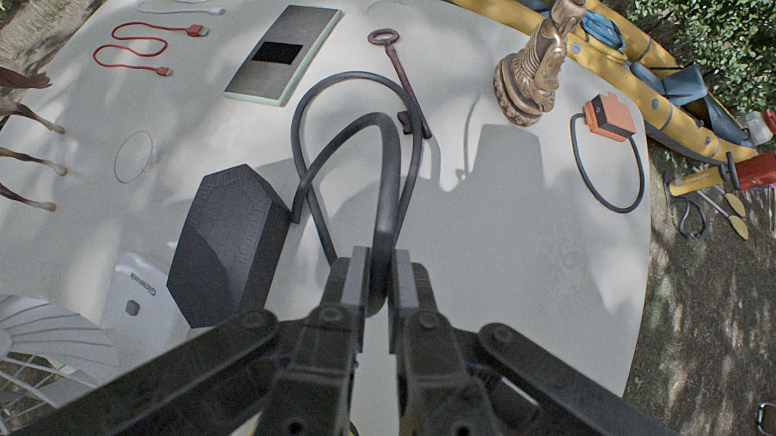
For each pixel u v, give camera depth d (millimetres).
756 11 785
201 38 221
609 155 229
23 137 167
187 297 123
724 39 1015
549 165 215
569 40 928
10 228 141
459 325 177
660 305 923
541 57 160
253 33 225
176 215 174
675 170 1157
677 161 1181
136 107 193
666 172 1115
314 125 203
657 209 1056
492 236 194
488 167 208
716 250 1053
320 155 170
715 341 897
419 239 189
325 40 227
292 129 191
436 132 211
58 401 54
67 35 1012
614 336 182
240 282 129
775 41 843
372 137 204
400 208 184
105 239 159
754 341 923
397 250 95
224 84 207
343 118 206
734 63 1093
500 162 210
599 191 216
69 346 89
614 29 1002
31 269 137
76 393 65
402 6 251
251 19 231
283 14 222
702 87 878
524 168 211
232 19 230
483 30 252
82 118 183
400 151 96
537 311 183
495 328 55
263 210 140
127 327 125
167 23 225
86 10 1088
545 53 152
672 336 887
